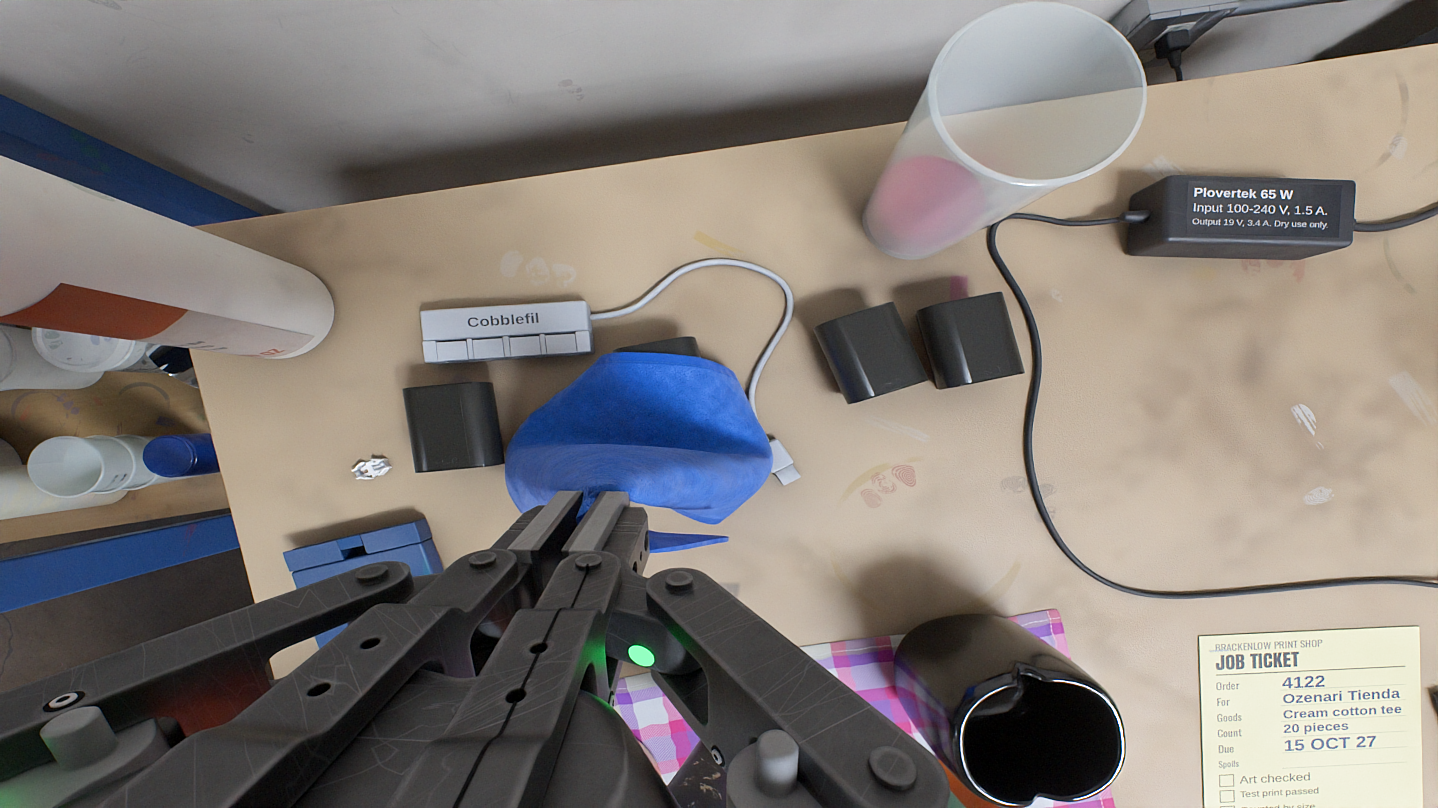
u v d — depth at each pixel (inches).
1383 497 13.18
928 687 10.79
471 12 19.73
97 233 7.56
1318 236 11.77
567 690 2.61
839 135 12.69
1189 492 13.08
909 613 13.03
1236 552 13.15
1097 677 13.17
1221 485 13.09
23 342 29.23
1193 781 13.29
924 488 12.96
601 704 2.84
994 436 12.96
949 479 12.96
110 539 18.48
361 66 21.53
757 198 12.69
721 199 12.68
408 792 1.99
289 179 28.75
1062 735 11.30
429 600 3.64
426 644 3.06
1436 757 13.39
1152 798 13.28
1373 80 12.89
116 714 2.84
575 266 12.66
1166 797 13.28
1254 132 12.87
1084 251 12.87
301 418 12.63
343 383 12.63
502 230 12.60
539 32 21.19
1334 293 13.02
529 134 28.02
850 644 13.00
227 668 3.17
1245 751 13.25
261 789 2.06
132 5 17.40
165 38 18.83
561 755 2.48
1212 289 12.96
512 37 21.24
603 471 6.24
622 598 3.96
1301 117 12.89
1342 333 13.05
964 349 11.58
